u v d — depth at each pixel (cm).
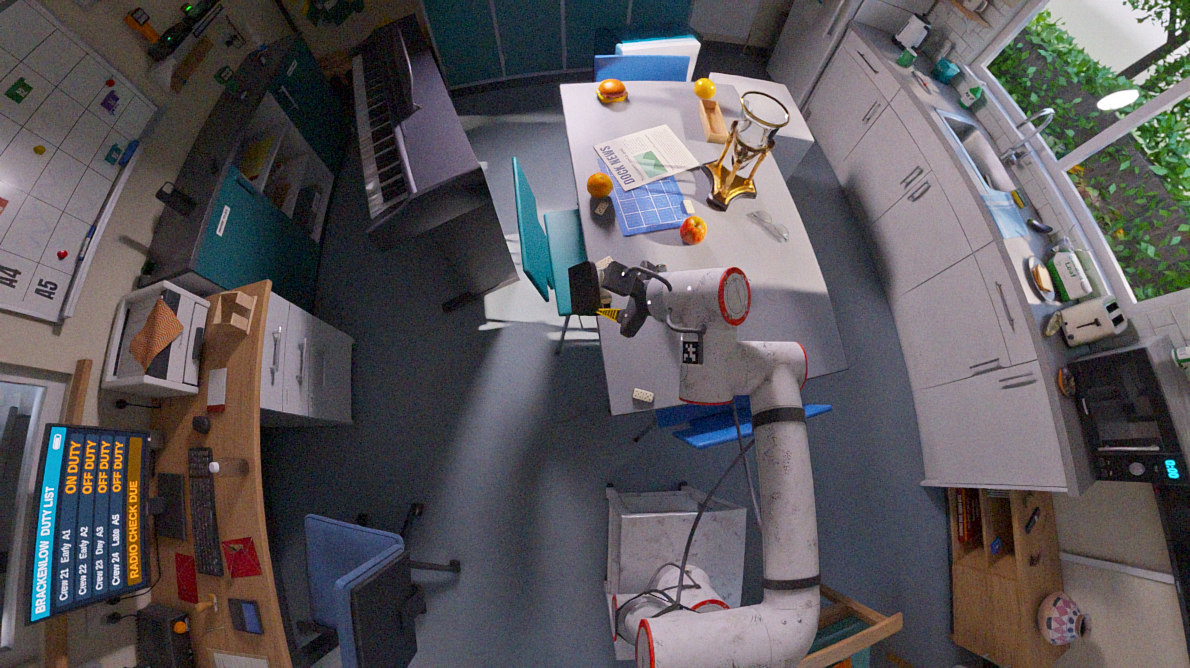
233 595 66.6
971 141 119.9
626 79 131.9
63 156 48.9
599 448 156.4
